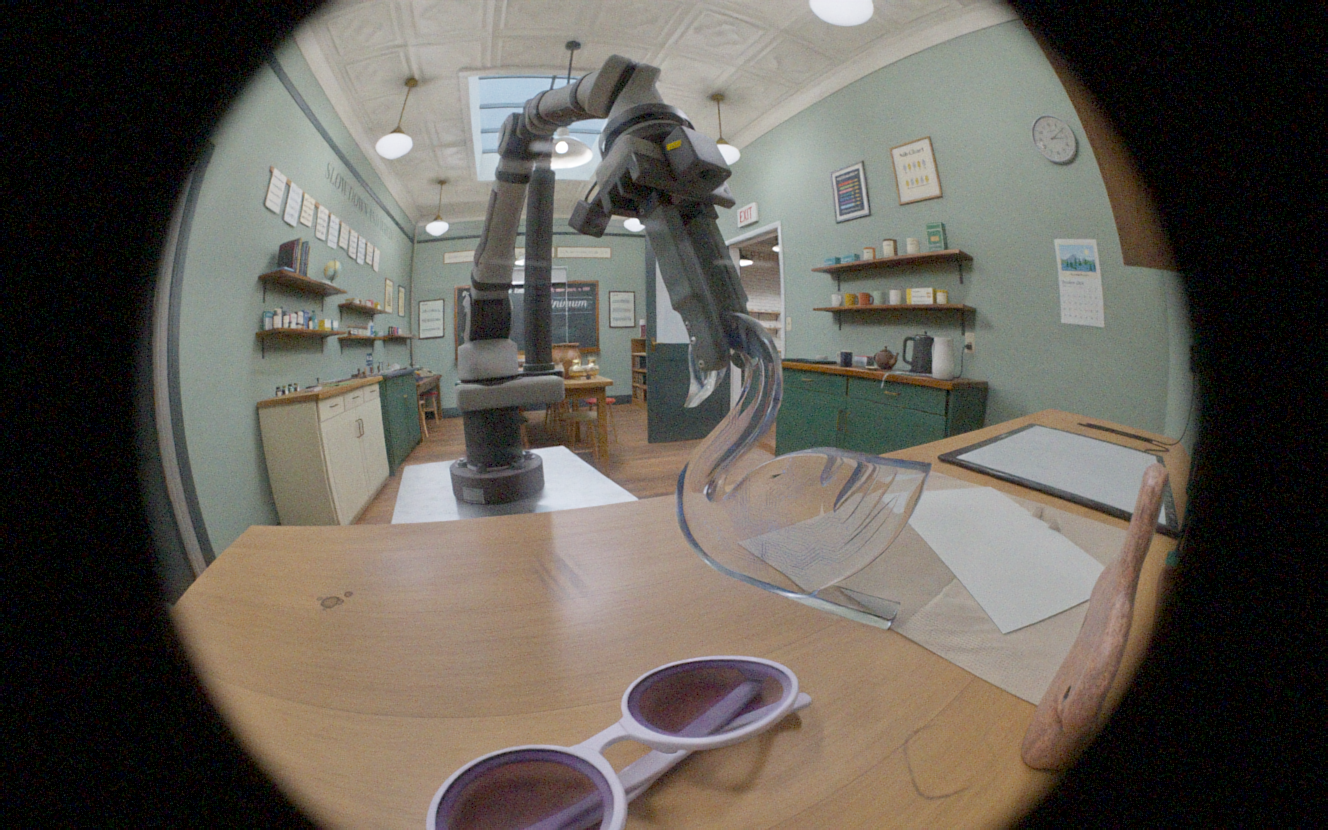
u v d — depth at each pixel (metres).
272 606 0.133
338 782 0.055
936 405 1.664
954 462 0.404
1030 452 0.399
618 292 6.673
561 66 2.217
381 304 3.970
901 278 2.246
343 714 0.089
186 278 0.625
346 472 1.954
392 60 1.487
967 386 1.613
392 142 1.870
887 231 2.270
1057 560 0.167
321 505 1.669
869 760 0.090
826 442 2.463
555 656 0.160
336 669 0.113
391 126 2.389
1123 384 0.890
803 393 2.649
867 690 0.126
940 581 0.191
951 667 0.123
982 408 1.748
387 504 2.448
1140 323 0.735
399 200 4.062
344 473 1.919
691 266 0.210
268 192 1.165
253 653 0.091
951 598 0.172
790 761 0.098
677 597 0.211
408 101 2.119
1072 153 0.804
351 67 1.321
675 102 2.938
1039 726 0.057
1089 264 0.972
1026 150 1.100
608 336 6.760
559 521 0.310
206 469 0.878
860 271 2.582
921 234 2.012
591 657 0.161
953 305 1.735
